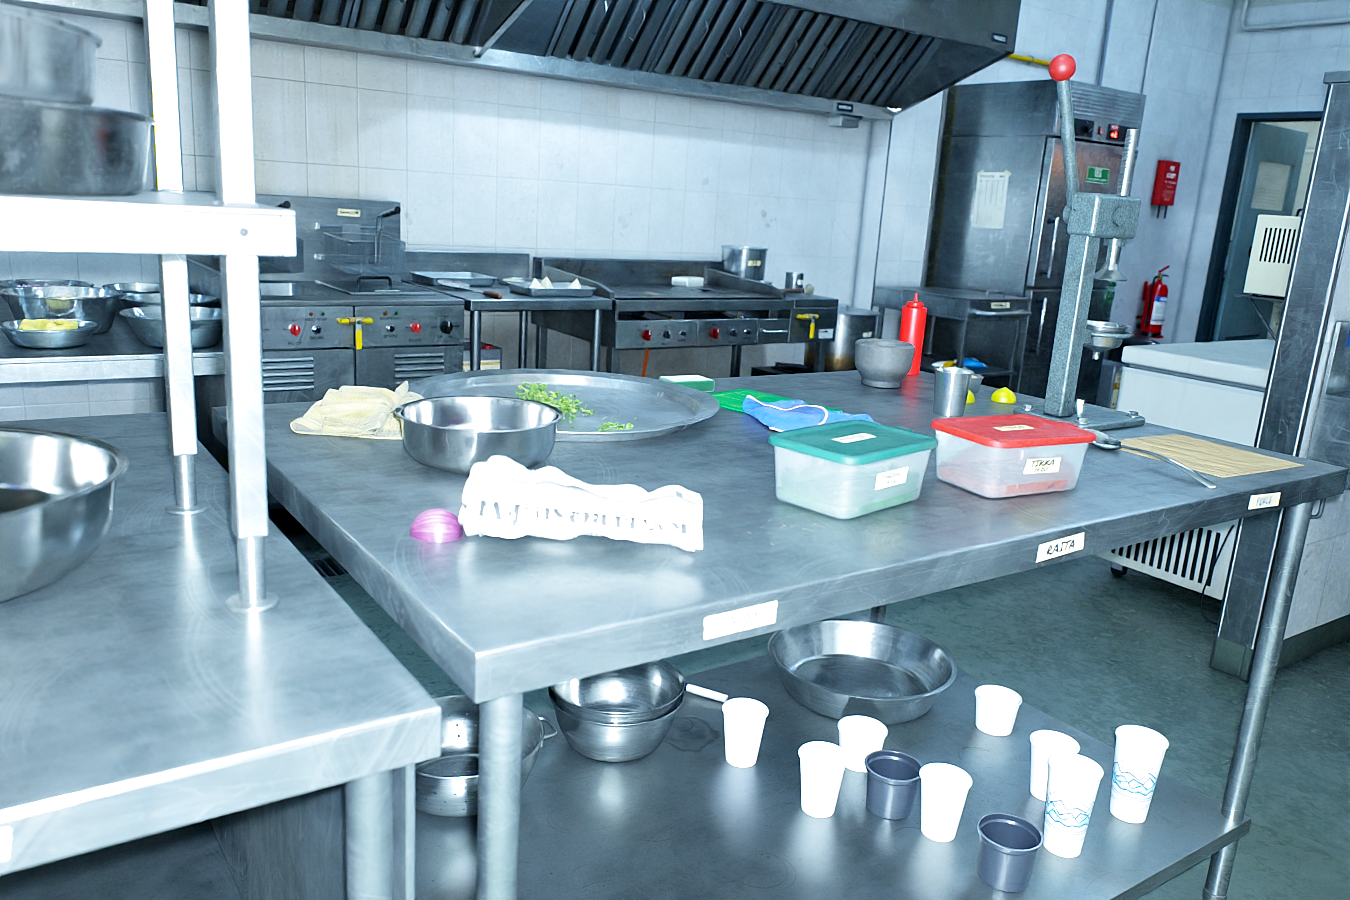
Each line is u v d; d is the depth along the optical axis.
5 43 0.750
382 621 3.050
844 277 5.794
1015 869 1.655
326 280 3.952
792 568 1.096
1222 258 7.639
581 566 1.061
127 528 1.197
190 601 1.010
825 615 1.082
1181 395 3.520
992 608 3.471
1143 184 7.213
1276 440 2.910
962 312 5.218
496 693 0.868
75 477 1.143
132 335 2.560
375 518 1.166
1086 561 4.018
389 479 1.320
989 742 2.140
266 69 3.861
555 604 0.960
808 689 2.185
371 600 3.195
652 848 1.720
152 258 3.792
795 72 4.979
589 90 4.633
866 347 2.210
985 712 2.165
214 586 1.050
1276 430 2.907
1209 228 7.604
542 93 4.509
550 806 1.817
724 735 2.097
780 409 1.834
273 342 3.371
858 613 3.351
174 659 0.891
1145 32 6.824
